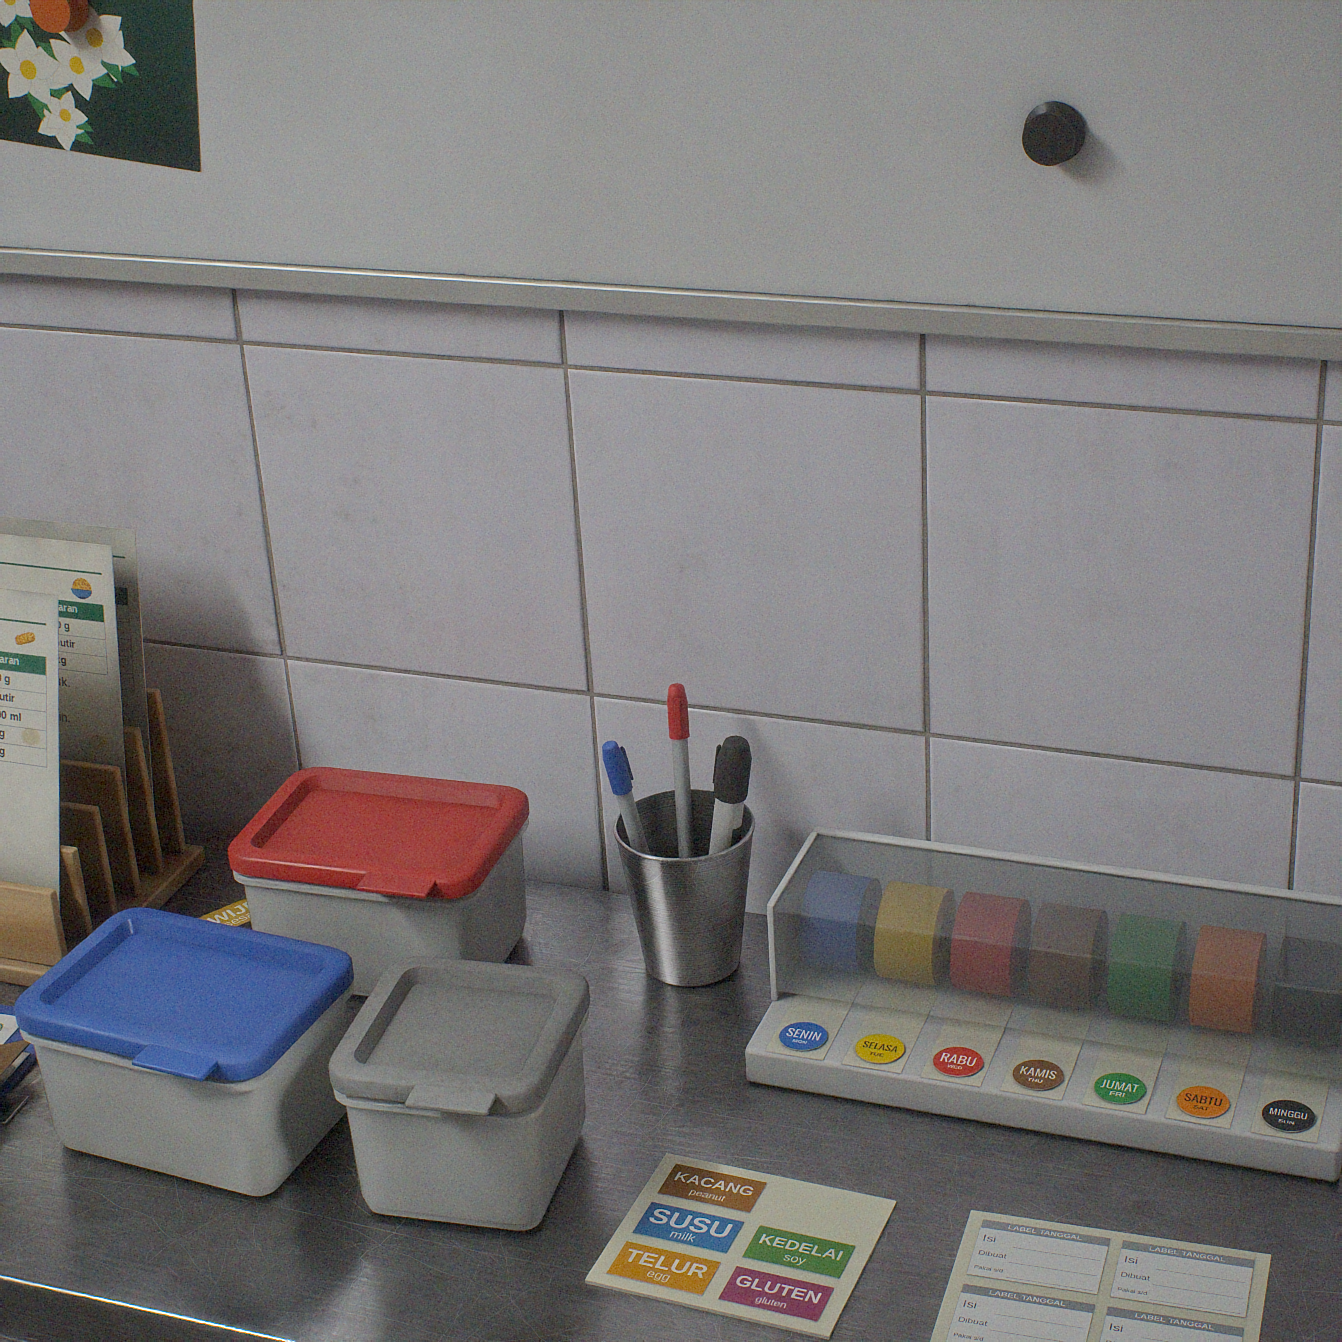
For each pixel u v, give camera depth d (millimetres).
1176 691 1317
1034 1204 1201
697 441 1350
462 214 1326
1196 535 1274
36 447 1509
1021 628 1332
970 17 1185
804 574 1363
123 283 1435
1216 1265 1152
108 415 1480
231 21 1323
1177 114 1172
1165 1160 1226
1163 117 1174
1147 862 1368
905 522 1328
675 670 1420
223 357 1433
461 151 1310
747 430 1337
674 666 1419
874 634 1365
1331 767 1305
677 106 1257
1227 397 1236
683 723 1379
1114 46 1168
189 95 1351
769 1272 1165
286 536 1474
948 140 1216
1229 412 1240
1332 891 1337
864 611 1361
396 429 1414
